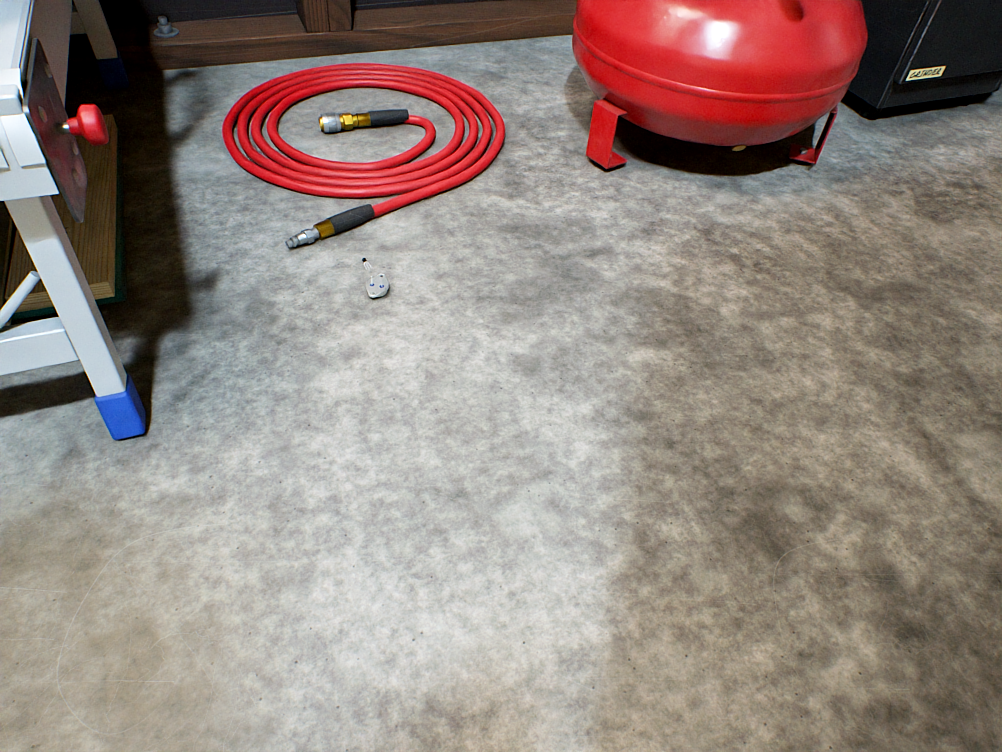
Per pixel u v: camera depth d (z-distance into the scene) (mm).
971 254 870
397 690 465
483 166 921
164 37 1070
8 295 654
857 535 572
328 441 604
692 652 495
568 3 1293
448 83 1093
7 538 522
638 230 858
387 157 939
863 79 1090
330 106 1030
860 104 1159
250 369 656
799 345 730
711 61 782
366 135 977
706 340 726
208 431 603
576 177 935
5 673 456
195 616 490
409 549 537
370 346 688
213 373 650
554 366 685
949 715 477
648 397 665
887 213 925
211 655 472
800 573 545
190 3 1104
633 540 556
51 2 549
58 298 500
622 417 645
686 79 801
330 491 569
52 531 528
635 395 665
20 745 428
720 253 836
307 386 646
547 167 948
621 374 684
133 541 527
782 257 839
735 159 999
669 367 695
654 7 796
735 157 1003
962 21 995
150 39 1063
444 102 1038
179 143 930
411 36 1180
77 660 464
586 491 586
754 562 549
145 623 484
